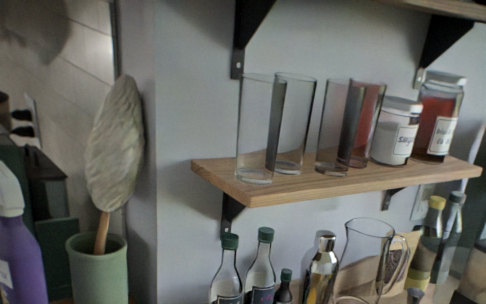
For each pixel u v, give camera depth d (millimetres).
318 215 1086
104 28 776
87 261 800
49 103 1090
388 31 952
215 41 740
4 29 1209
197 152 813
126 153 750
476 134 1339
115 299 860
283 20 796
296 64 853
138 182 848
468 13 806
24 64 1159
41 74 1080
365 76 971
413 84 1073
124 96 725
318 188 784
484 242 1024
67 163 1099
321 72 896
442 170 1015
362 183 848
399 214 1291
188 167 816
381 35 945
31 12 1024
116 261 825
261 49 796
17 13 1097
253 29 727
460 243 1400
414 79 1068
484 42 1161
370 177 886
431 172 986
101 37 793
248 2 721
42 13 975
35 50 1069
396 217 1289
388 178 899
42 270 752
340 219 1142
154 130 752
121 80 723
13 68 1240
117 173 756
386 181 888
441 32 1005
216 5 716
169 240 864
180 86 740
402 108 907
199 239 905
